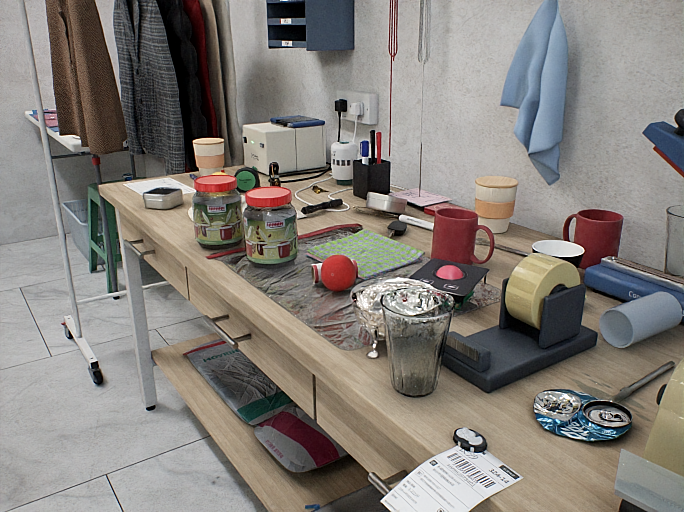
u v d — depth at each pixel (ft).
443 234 3.787
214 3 6.902
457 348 2.654
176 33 6.509
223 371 6.139
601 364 2.781
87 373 7.438
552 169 4.308
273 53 7.438
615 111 3.933
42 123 6.712
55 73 7.044
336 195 5.519
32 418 6.597
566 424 2.339
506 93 4.390
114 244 9.461
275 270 3.853
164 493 5.532
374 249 4.111
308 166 6.419
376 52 5.809
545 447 2.243
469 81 4.913
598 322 3.167
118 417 6.604
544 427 2.325
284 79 7.343
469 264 3.857
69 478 5.723
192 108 6.656
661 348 2.913
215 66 6.914
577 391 2.559
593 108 4.057
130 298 6.216
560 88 4.023
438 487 2.070
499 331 2.914
